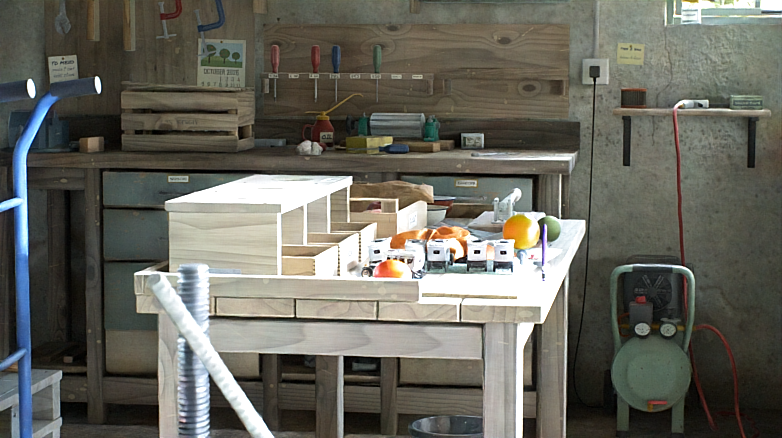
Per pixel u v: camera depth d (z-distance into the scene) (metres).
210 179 5.533
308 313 2.882
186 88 5.682
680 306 5.616
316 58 6.030
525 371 5.457
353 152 5.650
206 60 6.132
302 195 3.090
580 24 5.958
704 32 5.897
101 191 5.629
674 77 5.926
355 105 6.077
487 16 6.004
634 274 5.603
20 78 6.278
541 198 5.396
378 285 2.858
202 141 5.618
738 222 5.937
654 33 5.923
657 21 5.918
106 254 5.607
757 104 5.693
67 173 5.631
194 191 5.542
